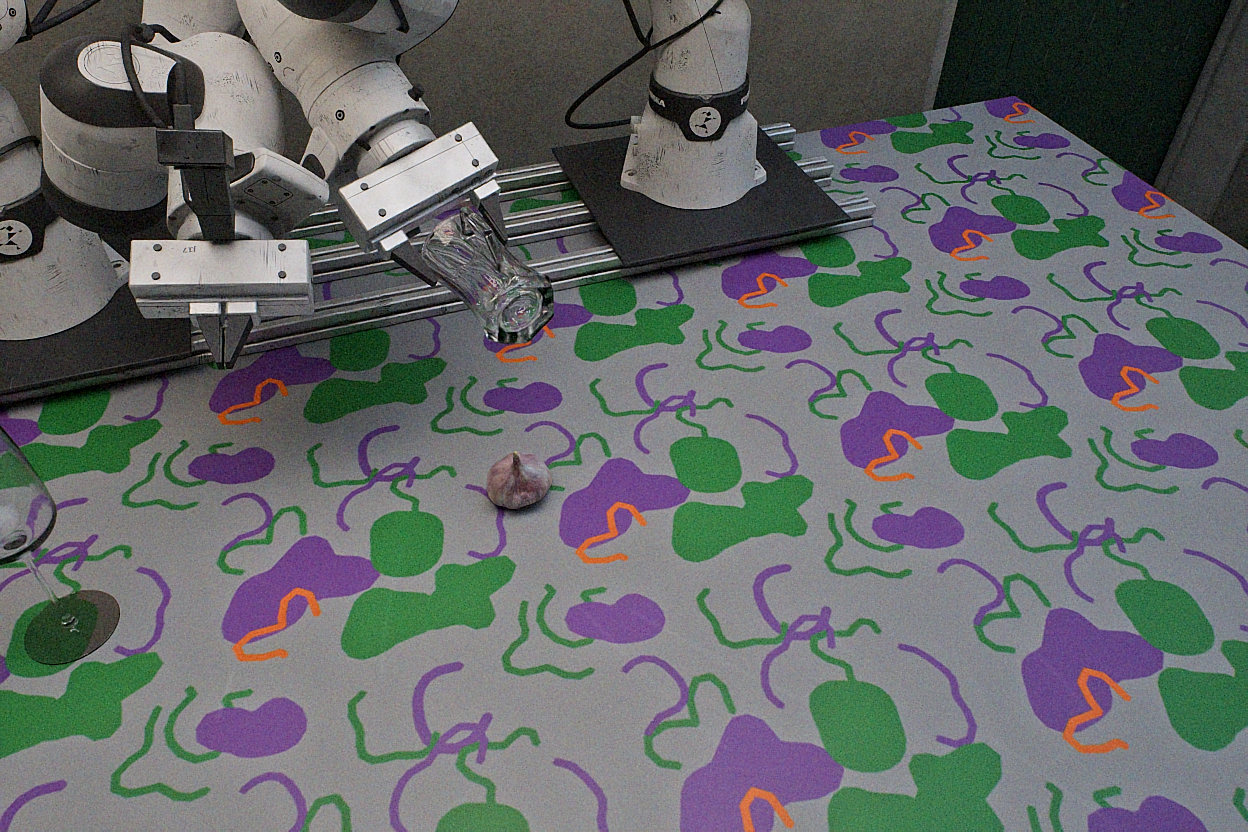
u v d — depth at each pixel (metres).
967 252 1.167
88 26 1.261
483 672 0.738
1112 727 0.704
